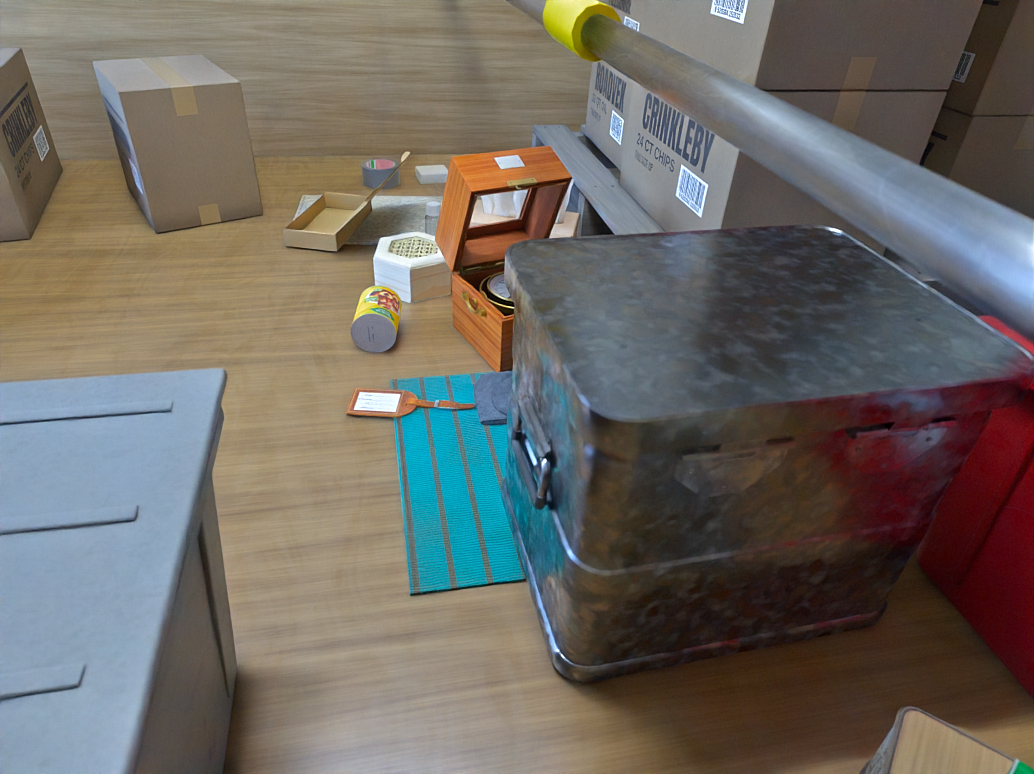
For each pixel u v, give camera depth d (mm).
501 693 678
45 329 1181
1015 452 672
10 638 350
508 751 632
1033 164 1236
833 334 594
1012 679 716
